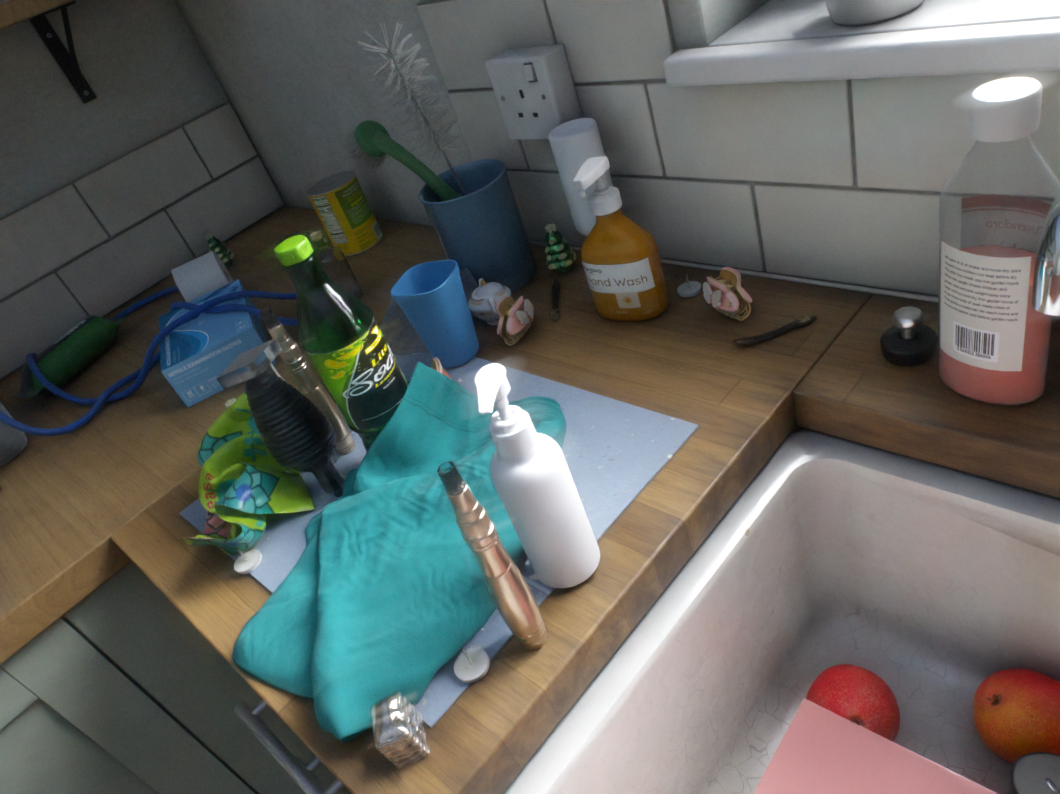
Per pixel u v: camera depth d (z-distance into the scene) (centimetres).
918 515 60.4
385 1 92.0
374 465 67.3
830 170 66.5
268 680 56.6
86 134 121.6
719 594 58.9
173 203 132.7
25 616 74.5
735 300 72.1
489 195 84.8
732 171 73.3
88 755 85.0
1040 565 55.4
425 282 82.1
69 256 123.3
